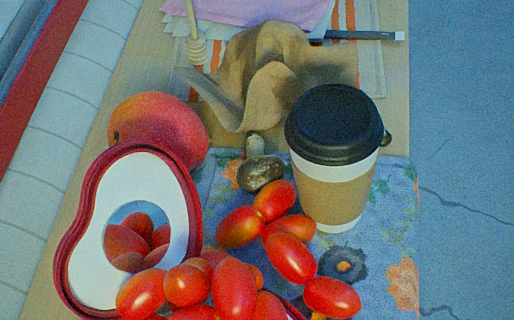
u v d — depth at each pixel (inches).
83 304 17.76
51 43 23.32
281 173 21.71
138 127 20.72
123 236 18.04
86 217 17.33
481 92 76.44
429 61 80.32
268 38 24.05
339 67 23.35
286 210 20.96
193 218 18.91
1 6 24.38
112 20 28.28
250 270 17.41
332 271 20.13
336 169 18.03
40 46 22.53
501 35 82.49
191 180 18.70
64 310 20.15
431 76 78.67
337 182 18.52
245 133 24.17
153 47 27.60
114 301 18.24
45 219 22.30
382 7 28.13
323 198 19.19
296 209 21.67
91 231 17.58
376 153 18.59
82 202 17.24
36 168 23.06
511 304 59.35
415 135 73.07
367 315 19.10
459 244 63.92
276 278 20.13
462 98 76.05
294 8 27.81
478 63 79.53
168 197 18.67
